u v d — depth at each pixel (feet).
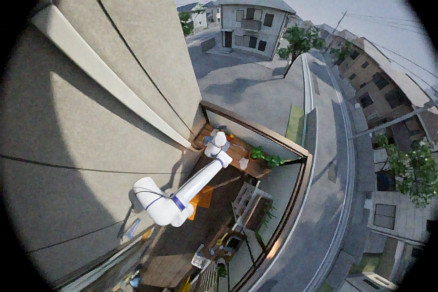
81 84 0.406
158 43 0.963
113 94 0.737
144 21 0.586
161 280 2.516
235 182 5.489
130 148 1.441
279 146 2.897
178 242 4.017
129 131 1.306
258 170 3.449
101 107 0.732
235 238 2.473
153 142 1.998
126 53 0.689
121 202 1.461
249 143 4.097
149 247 3.641
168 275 2.810
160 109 1.783
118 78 0.705
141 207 2.265
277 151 3.280
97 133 0.782
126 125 1.210
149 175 2.260
